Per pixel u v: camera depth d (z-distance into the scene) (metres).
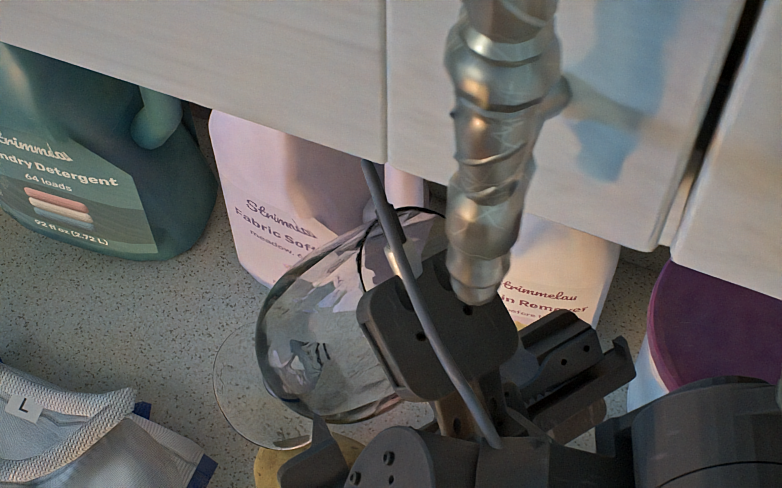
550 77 0.149
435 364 0.422
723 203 0.205
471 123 0.159
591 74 0.191
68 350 0.782
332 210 0.704
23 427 0.726
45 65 0.659
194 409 0.761
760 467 0.331
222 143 0.674
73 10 0.234
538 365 0.500
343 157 0.703
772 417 0.339
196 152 0.811
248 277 0.810
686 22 0.172
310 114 0.233
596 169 0.212
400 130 0.226
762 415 0.339
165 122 0.714
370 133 0.231
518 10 0.136
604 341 0.786
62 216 0.779
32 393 0.737
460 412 0.442
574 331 0.505
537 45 0.144
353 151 0.239
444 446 0.364
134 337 0.787
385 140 0.232
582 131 0.204
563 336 0.505
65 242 0.816
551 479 0.363
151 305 0.799
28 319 0.793
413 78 0.210
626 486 0.379
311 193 0.686
